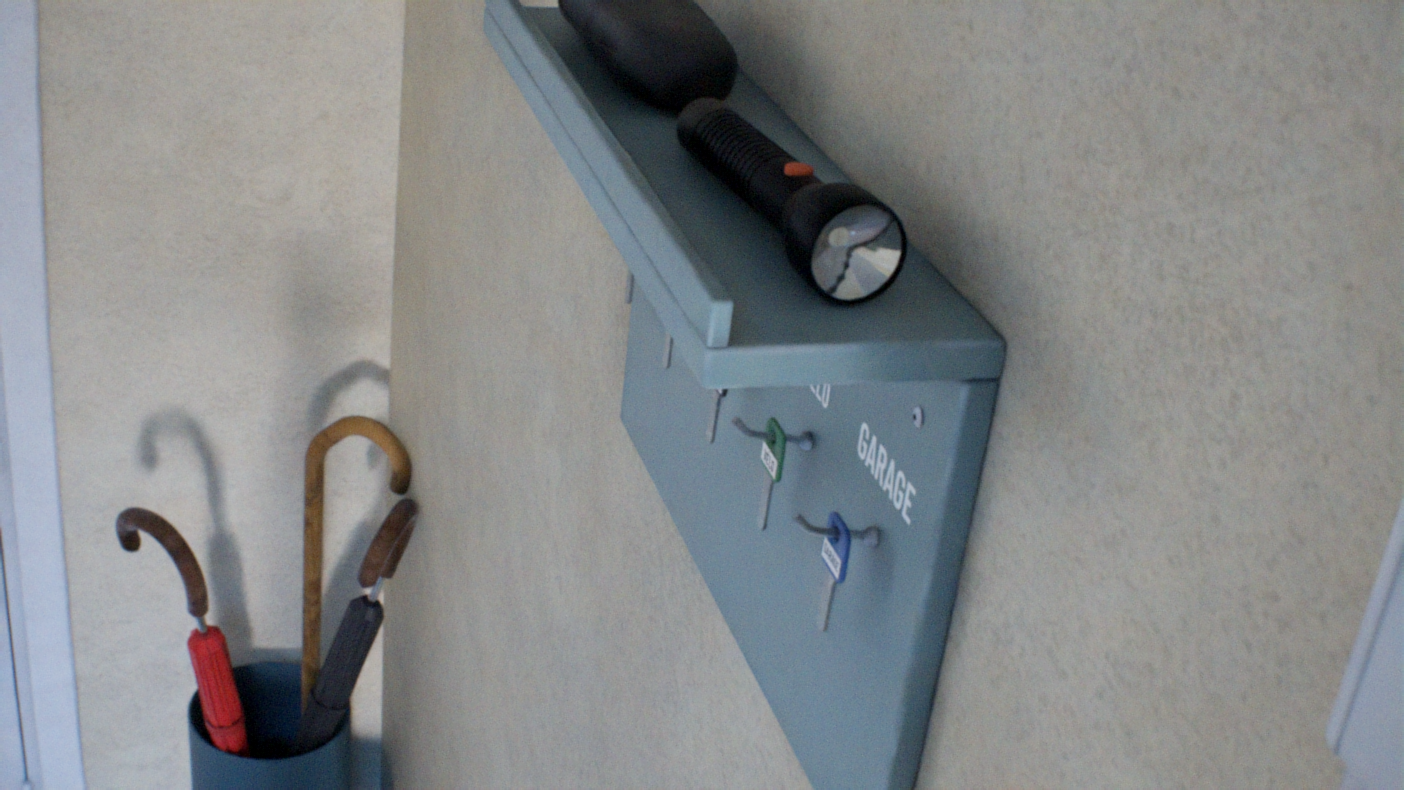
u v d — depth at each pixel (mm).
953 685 701
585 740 1291
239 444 2174
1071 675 610
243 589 2271
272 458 2197
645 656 1127
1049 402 619
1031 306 629
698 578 1014
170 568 2225
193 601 1924
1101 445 586
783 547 834
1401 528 347
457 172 1695
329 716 2139
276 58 1966
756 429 864
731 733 969
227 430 2160
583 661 1286
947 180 689
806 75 825
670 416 1000
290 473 2214
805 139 816
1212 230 519
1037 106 617
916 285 679
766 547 857
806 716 814
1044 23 609
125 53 1911
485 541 1628
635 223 686
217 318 2089
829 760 788
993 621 666
